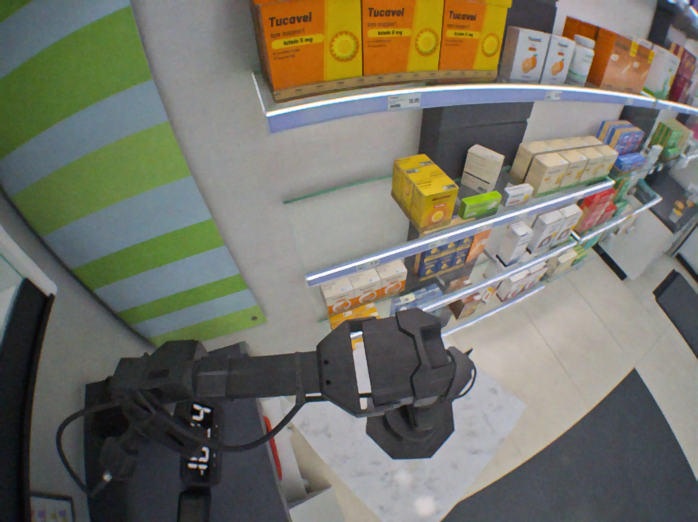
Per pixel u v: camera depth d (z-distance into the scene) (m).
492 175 0.629
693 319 1.367
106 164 0.424
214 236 0.653
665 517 0.637
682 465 0.786
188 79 0.409
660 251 1.368
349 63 0.304
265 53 0.282
